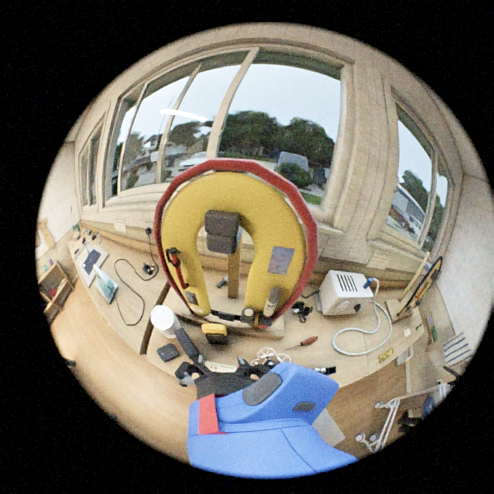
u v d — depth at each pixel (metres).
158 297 0.507
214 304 0.551
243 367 0.156
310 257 0.296
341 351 0.437
